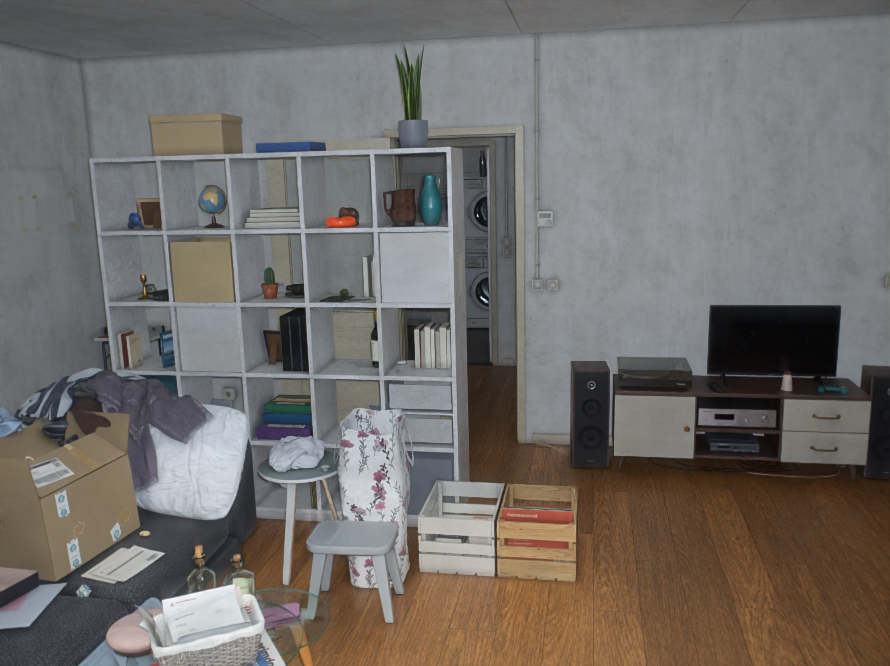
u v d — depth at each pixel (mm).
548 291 5158
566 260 5098
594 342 5170
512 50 4903
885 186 4680
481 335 8970
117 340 4281
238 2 3789
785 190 4783
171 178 4101
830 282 4840
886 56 4546
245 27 4422
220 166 5389
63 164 5254
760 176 4792
